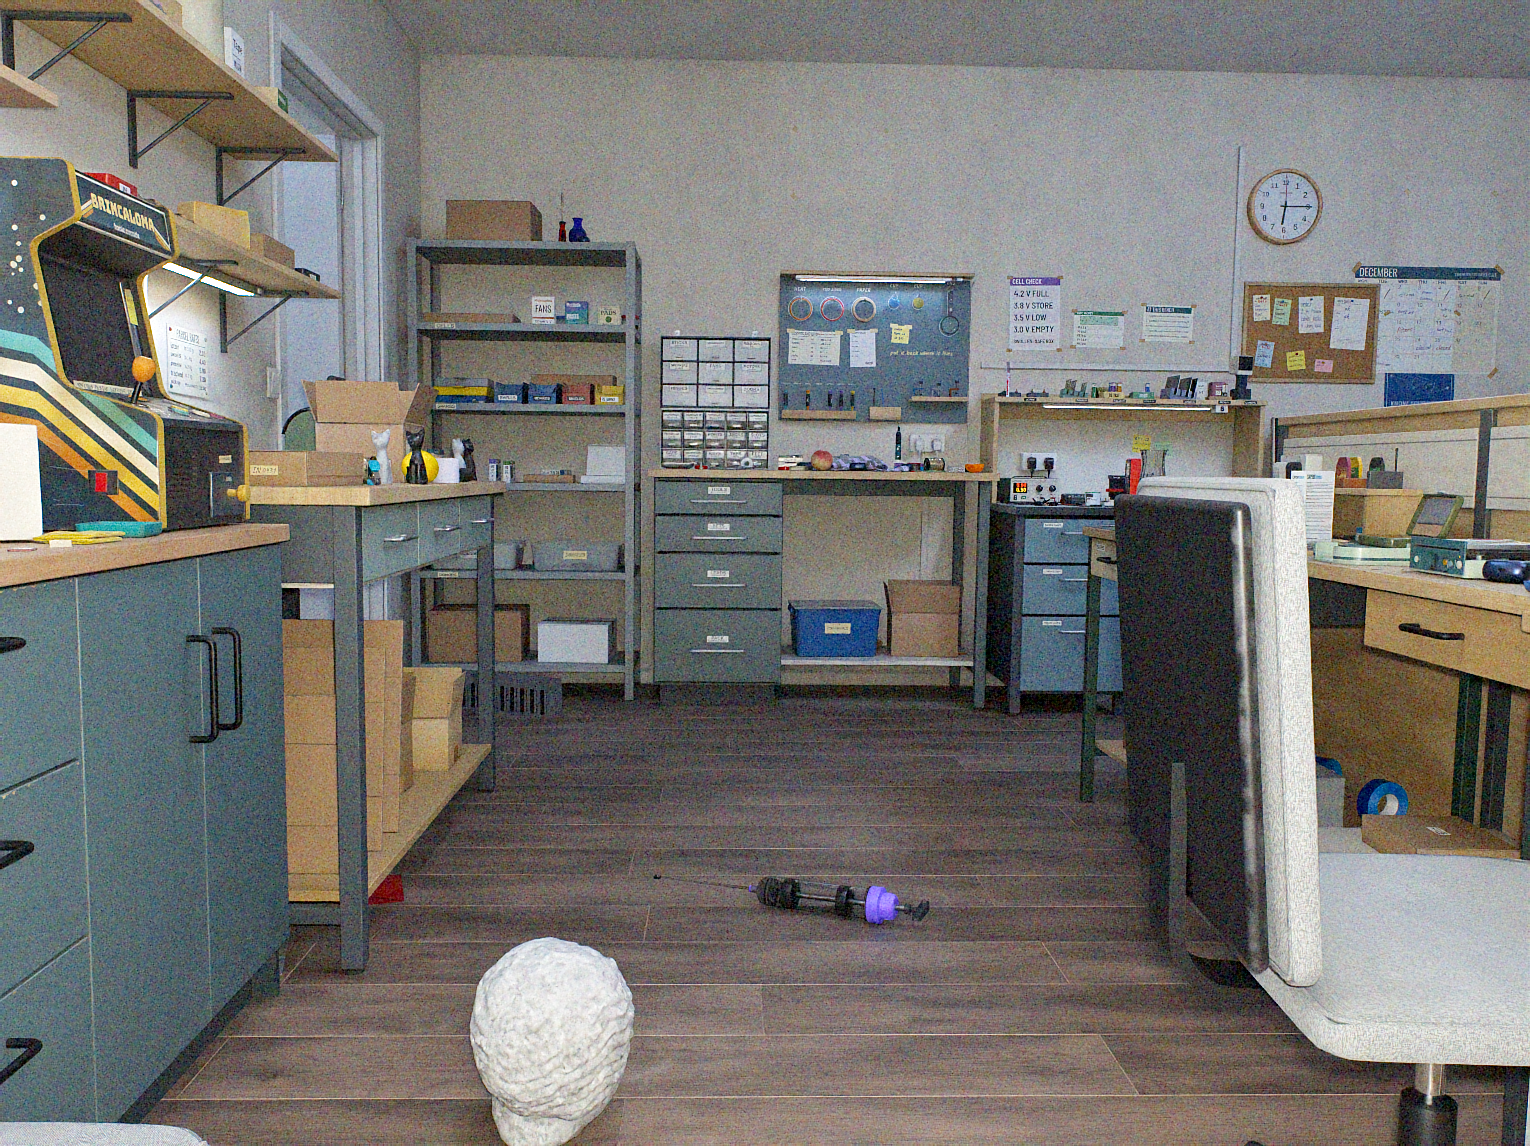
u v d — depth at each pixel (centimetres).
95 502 168.3
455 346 500.4
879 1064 185.7
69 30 217.2
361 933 215.0
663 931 238.2
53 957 134.9
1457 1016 101.2
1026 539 445.8
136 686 152.1
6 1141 84.2
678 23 453.9
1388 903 124.9
